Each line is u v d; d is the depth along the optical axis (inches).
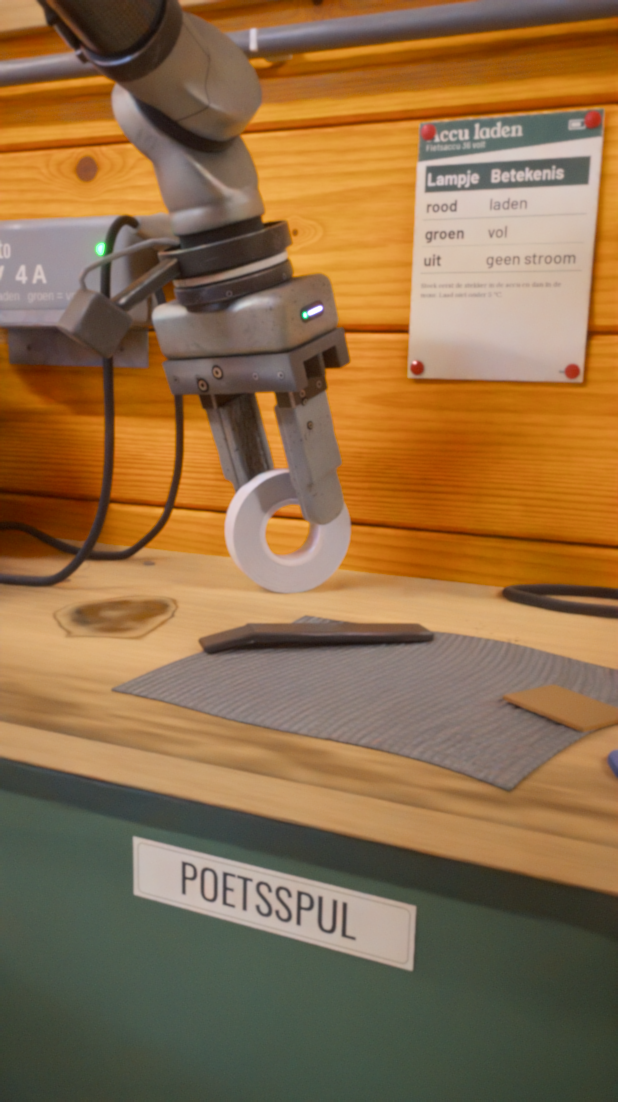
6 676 15.35
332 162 22.70
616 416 21.18
